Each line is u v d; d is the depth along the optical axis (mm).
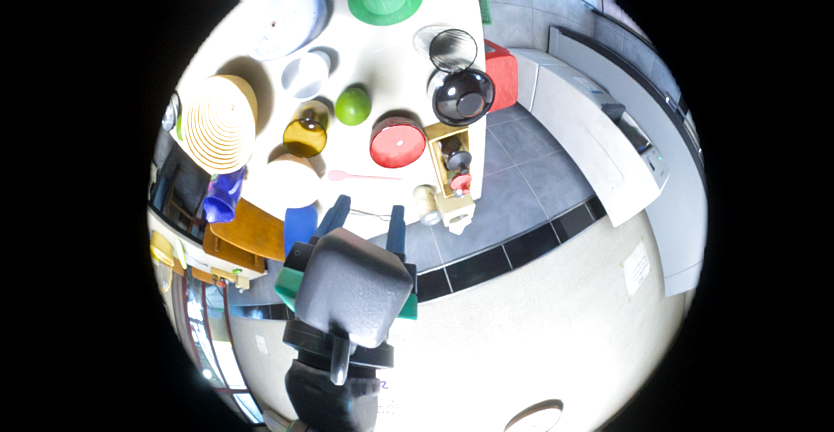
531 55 618
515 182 757
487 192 767
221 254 407
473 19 164
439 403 422
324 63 138
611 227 545
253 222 485
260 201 358
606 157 450
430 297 637
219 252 398
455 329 571
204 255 380
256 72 119
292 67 137
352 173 420
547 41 622
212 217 178
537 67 584
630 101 312
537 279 576
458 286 634
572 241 591
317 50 152
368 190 499
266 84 150
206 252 312
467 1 129
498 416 325
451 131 341
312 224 400
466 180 414
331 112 263
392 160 369
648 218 450
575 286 512
